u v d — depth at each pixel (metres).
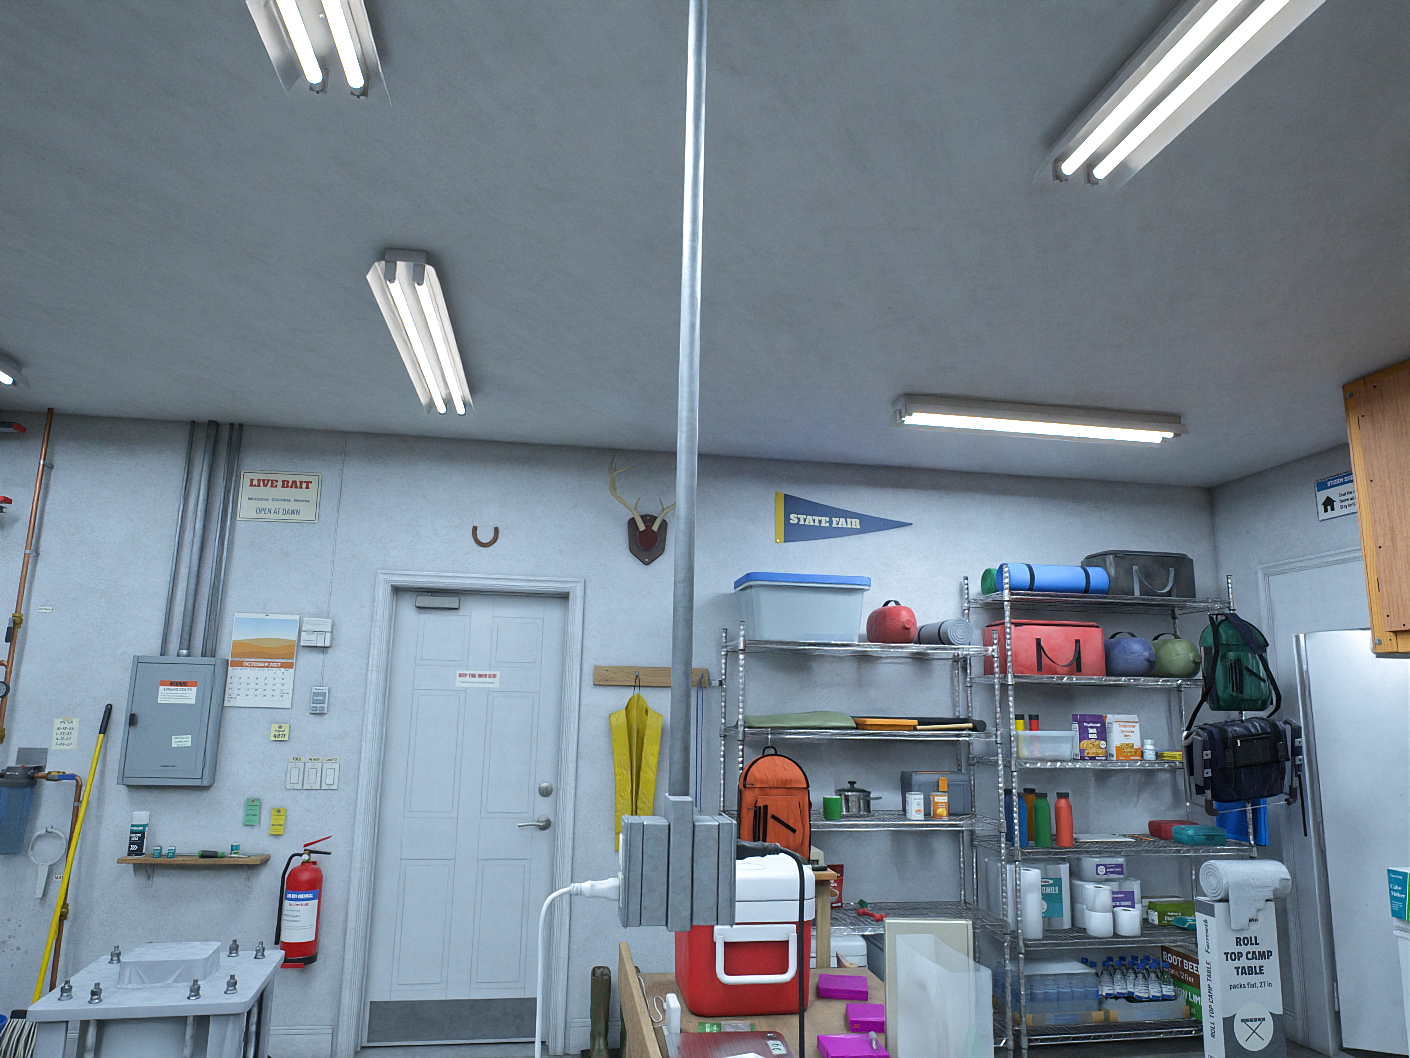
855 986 1.928
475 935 4.007
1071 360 3.167
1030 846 4.007
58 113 1.908
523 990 3.995
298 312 2.901
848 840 4.239
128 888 3.713
